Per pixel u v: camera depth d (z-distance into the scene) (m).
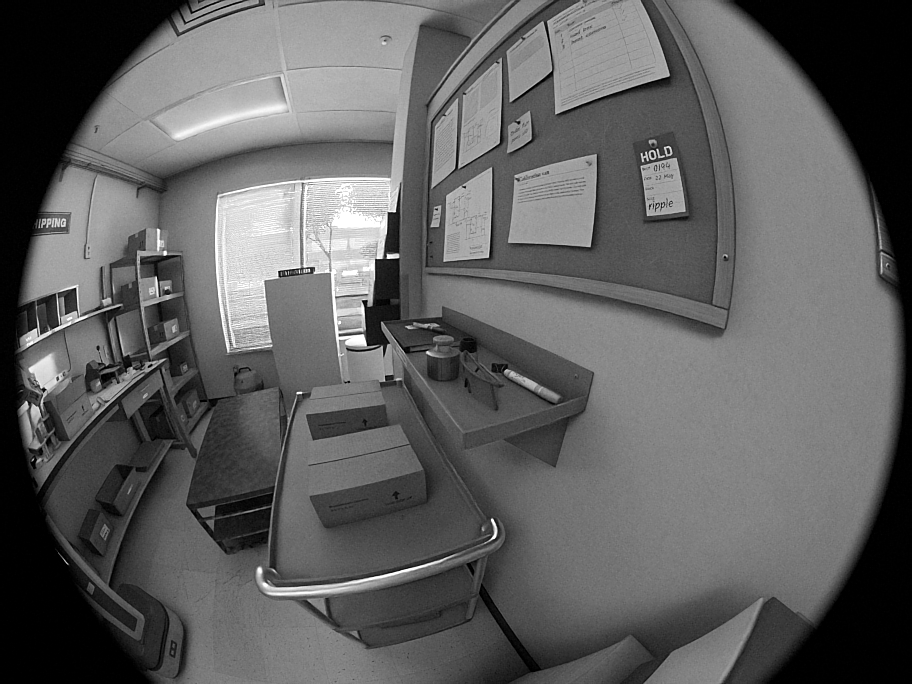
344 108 1.308
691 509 0.196
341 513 0.427
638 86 0.148
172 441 1.190
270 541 0.334
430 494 0.548
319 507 0.400
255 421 1.347
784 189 0.061
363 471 0.466
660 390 0.252
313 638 0.538
